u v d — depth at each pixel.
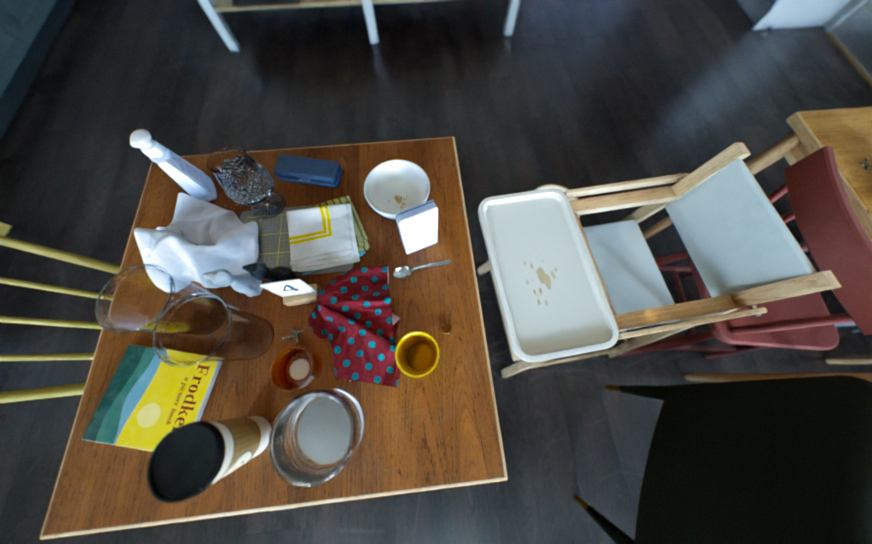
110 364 0.531
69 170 1.571
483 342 0.552
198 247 0.530
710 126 1.729
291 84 1.814
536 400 1.197
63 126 1.677
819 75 1.892
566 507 1.071
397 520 1.053
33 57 1.815
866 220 0.666
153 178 0.674
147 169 1.578
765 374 0.930
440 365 0.536
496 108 1.761
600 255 0.825
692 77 1.873
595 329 0.572
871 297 0.510
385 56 1.912
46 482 1.081
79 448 0.484
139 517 0.453
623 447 1.141
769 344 0.839
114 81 1.807
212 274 0.482
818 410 0.471
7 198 1.506
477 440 0.495
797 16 1.992
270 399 0.513
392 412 0.508
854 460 0.403
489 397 0.518
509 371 1.139
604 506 1.074
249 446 0.426
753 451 0.533
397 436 0.495
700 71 1.894
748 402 0.596
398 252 0.615
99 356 0.536
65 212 1.481
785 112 1.775
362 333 0.533
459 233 0.632
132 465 0.477
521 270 0.614
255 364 0.534
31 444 1.123
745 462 0.537
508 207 0.668
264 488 0.468
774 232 0.532
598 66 1.900
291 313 0.567
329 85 1.814
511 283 0.604
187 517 0.455
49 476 1.088
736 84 1.855
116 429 0.484
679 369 1.245
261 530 1.038
